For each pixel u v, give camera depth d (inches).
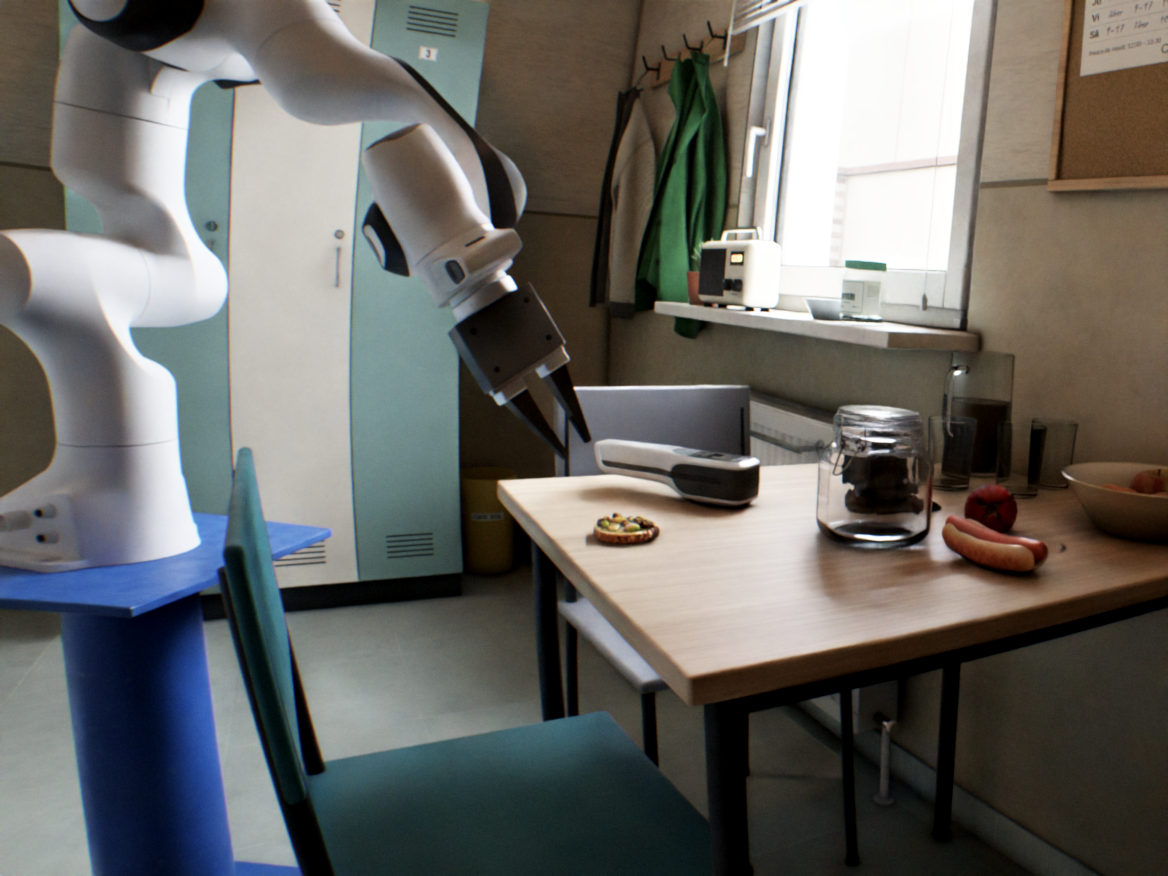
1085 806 56.46
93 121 28.93
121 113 29.40
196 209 69.26
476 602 94.81
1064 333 57.05
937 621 29.33
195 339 70.70
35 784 48.19
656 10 110.71
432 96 32.88
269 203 73.76
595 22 111.09
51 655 64.13
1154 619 52.29
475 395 108.15
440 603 92.39
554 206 112.15
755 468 41.96
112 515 31.08
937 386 66.31
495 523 104.12
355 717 64.07
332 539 82.40
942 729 62.02
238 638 18.57
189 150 68.12
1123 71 52.47
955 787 65.64
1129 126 52.27
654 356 107.52
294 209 75.58
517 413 31.87
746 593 29.87
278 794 19.49
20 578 28.64
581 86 111.63
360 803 29.04
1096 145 54.16
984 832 63.39
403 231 28.70
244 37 28.84
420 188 28.24
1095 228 55.01
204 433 72.19
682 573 31.05
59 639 66.99
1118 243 53.73
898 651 27.71
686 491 41.03
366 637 79.53
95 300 29.47
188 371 70.60
